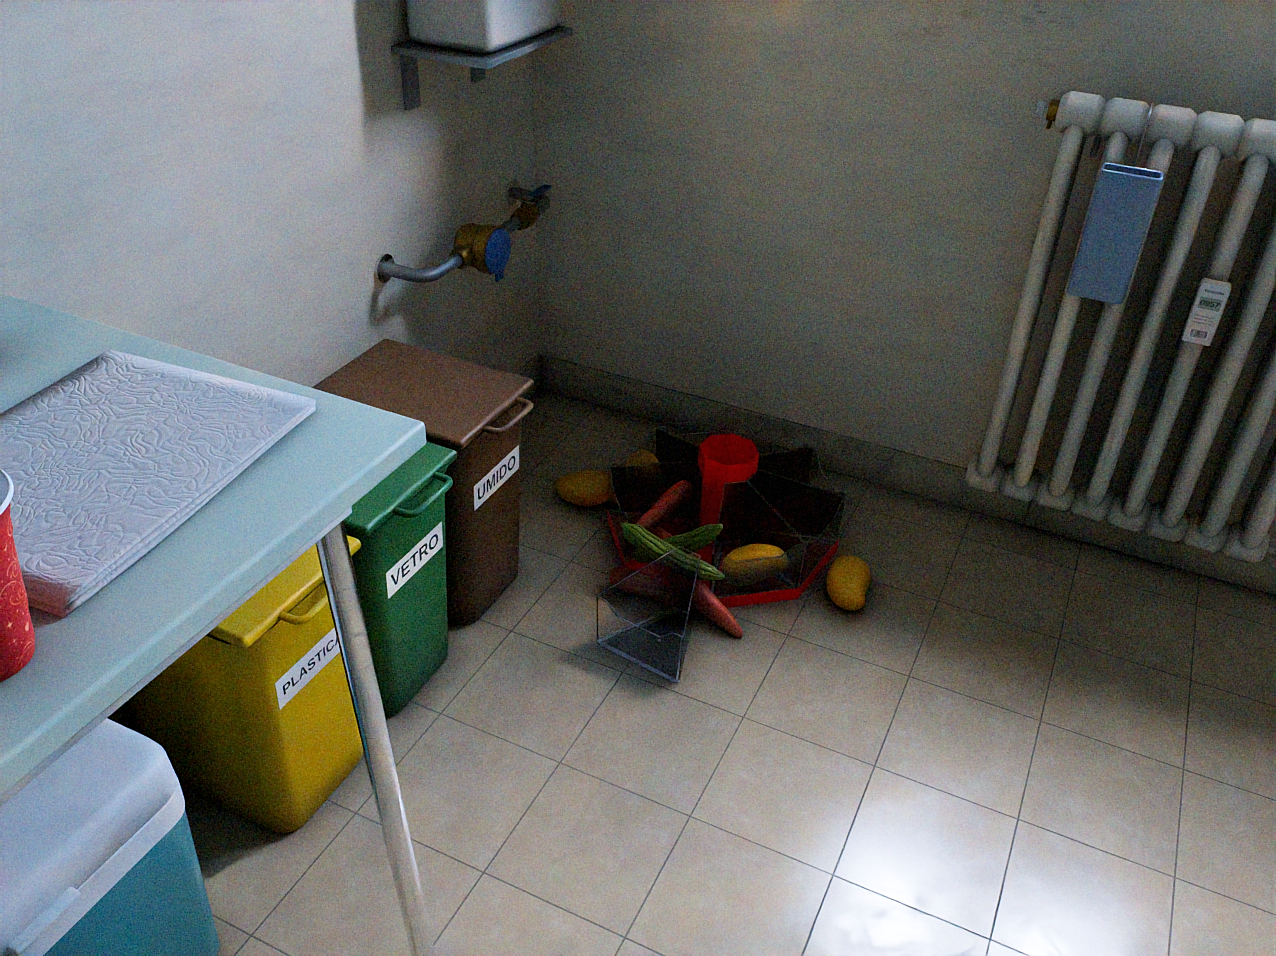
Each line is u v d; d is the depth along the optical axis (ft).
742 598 5.954
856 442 6.901
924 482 6.832
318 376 5.538
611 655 5.629
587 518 6.587
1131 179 4.886
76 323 3.127
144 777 3.529
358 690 3.164
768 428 7.140
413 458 4.854
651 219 6.768
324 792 4.770
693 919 4.403
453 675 5.473
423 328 6.290
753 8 5.847
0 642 1.935
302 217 5.106
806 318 6.646
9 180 3.725
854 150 5.996
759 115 6.131
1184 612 6.065
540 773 4.985
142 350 3.011
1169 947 4.373
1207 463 6.020
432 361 5.586
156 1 4.060
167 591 2.199
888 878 4.592
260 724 4.231
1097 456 5.952
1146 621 5.991
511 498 5.708
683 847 4.683
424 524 4.899
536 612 5.880
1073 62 5.310
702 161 6.422
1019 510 6.641
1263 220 5.297
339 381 5.388
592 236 7.019
